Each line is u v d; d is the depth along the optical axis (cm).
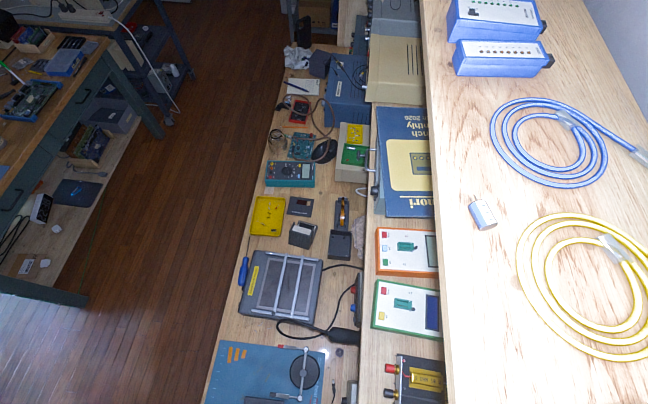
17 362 153.7
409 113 67.6
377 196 61.5
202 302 168.6
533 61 34.5
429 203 57.0
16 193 125.2
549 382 21.6
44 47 153.7
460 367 22.0
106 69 165.0
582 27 41.8
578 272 25.4
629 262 25.4
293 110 130.6
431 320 52.0
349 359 87.3
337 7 273.8
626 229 27.4
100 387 149.0
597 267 25.6
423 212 56.1
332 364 86.7
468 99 35.0
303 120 129.8
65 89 140.9
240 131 227.7
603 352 22.2
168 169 210.6
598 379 21.7
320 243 104.1
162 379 150.9
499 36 38.2
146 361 154.6
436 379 48.2
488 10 38.4
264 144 222.0
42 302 167.7
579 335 23.1
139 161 213.6
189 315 165.3
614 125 33.3
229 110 237.7
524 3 39.2
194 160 214.5
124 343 158.4
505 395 21.2
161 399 146.9
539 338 23.0
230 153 217.8
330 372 85.7
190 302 168.6
